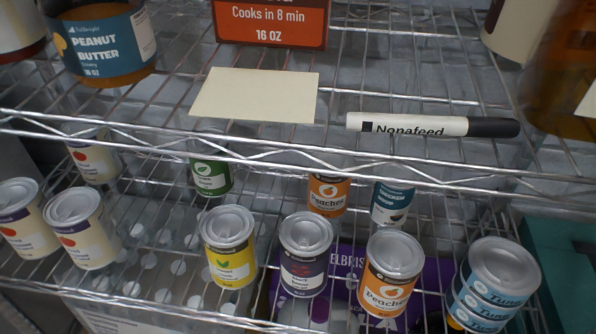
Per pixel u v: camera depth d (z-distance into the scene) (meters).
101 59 0.338
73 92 0.818
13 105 0.869
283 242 0.517
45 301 0.927
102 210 0.572
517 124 0.303
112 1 0.386
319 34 0.410
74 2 0.373
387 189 0.614
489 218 0.768
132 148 0.349
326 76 0.681
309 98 0.355
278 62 0.685
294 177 0.803
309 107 0.344
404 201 0.625
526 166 0.666
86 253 0.579
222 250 0.514
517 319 0.714
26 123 0.902
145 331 0.773
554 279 0.671
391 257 0.499
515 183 0.695
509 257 0.501
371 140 0.760
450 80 0.647
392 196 0.618
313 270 0.526
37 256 0.618
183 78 0.740
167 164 0.914
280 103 0.348
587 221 0.806
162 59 0.723
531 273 0.484
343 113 0.734
